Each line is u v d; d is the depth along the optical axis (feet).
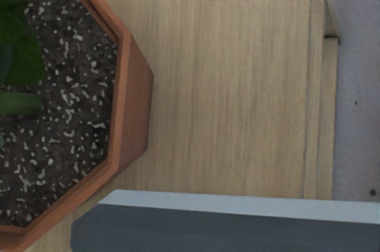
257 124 1.924
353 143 4.540
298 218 0.286
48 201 1.560
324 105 4.248
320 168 4.239
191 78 1.954
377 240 0.254
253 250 0.285
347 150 4.544
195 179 1.943
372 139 4.524
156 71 1.968
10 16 0.993
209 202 0.327
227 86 1.939
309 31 1.925
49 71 1.560
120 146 1.468
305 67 1.912
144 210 0.346
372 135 4.525
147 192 0.362
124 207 0.358
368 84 4.539
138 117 1.711
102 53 1.551
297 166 1.906
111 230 0.346
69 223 1.988
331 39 4.255
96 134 1.547
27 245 1.486
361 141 4.534
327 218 0.278
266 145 1.919
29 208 1.563
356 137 4.539
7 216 1.570
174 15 1.966
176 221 0.325
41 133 1.557
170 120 1.958
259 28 1.933
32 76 1.116
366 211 0.271
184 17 1.962
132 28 1.982
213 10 1.952
